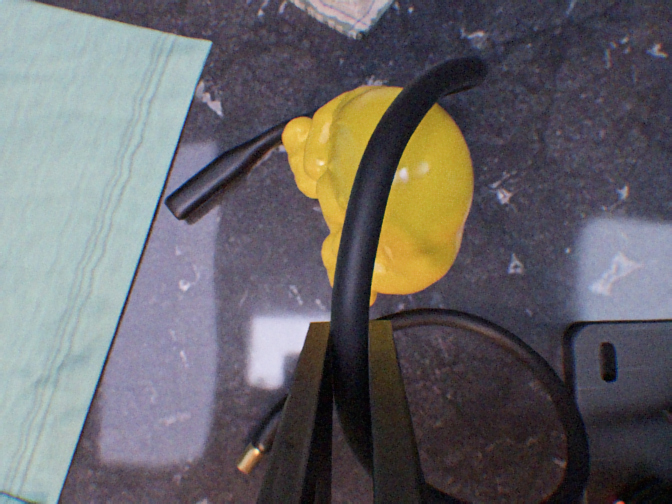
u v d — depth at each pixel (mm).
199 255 222
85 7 238
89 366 216
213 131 229
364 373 96
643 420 198
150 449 213
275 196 224
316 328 100
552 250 217
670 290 213
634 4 229
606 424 198
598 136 222
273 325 218
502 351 213
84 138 228
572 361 202
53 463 212
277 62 231
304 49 232
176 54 231
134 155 226
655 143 221
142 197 224
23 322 219
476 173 222
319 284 219
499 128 224
